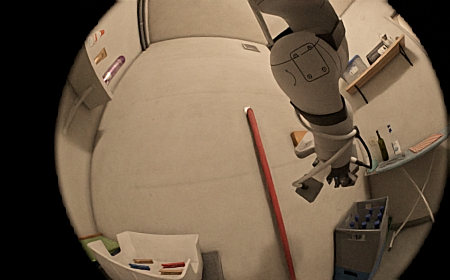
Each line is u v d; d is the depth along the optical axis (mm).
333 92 69
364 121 768
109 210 132
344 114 85
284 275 256
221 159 385
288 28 86
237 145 424
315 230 385
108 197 151
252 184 387
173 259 153
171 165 317
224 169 376
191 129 386
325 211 440
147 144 303
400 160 304
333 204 472
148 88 372
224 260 245
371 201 410
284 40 59
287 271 269
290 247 325
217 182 352
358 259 184
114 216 138
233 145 419
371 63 432
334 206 470
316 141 155
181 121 383
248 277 229
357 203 516
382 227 166
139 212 208
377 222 238
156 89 387
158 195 264
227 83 534
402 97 286
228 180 366
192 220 276
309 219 399
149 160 290
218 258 209
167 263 125
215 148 392
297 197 422
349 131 110
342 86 919
